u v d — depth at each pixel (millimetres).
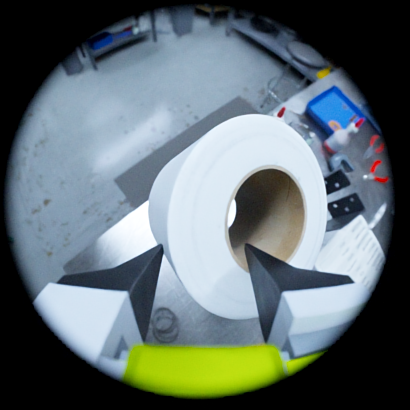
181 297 343
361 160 471
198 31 2040
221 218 106
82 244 1215
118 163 1414
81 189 1332
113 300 59
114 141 1472
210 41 1975
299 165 133
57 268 1150
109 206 1308
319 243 150
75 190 1327
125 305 61
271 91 1484
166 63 1797
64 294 59
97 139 1470
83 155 1418
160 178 159
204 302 105
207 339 322
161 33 1968
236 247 181
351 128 379
